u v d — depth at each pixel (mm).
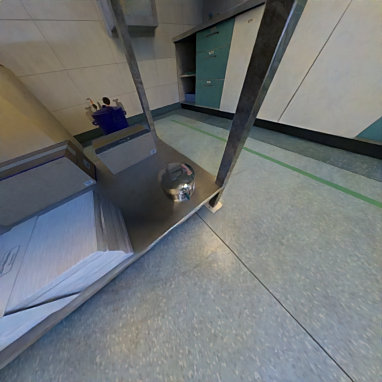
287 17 115
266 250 429
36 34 824
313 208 520
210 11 1325
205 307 344
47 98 1051
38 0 752
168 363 279
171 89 1765
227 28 914
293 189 606
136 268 437
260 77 161
